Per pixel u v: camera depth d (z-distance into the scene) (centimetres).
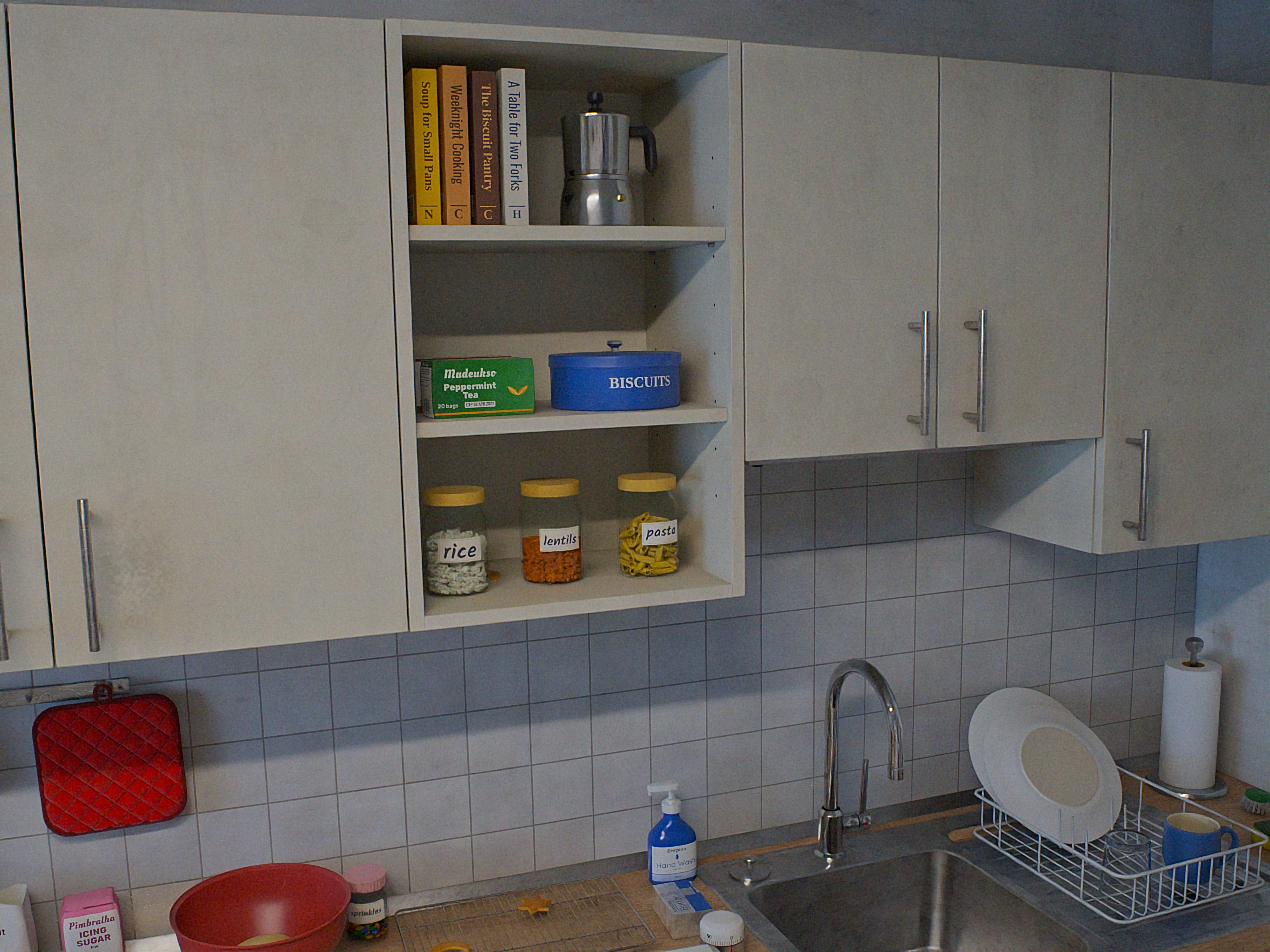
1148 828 207.0
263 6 162.4
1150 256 179.4
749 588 198.5
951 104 164.2
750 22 187.6
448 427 146.4
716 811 201.5
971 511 212.2
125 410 132.1
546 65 157.2
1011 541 216.1
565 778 191.1
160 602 135.9
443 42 142.3
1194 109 179.2
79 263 128.7
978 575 214.5
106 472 132.2
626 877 193.5
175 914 159.1
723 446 161.1
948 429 170.3
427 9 170.2
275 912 171.9
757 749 202.8
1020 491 199.6
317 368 138.9
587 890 189.3
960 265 167.7
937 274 167.2
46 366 128.7
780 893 191.1
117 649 134.8
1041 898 183.5
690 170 165.2
